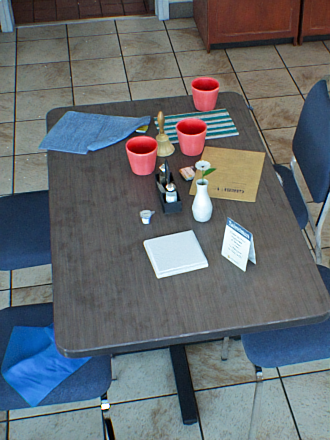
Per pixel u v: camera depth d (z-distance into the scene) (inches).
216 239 87.32
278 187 95.27
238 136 104.33
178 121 106.99
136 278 82.11
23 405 84.31
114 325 76.73
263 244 86.73
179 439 100.46
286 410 104.28
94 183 95.49
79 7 207.69
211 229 88.71
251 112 165.55
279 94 171.81
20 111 164.80
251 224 89.51
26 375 85.31
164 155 100.23
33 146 154.24
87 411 103.77
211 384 107.64
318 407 104.74
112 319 77.37
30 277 124.27
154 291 80.59
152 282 81.66
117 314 77.92
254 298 79.95
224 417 103.28
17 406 84.24
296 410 104.31
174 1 199.70
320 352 89.82
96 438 100.43
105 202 92.48
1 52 186.29
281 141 156.77
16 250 101.99
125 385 107.31
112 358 104.74
